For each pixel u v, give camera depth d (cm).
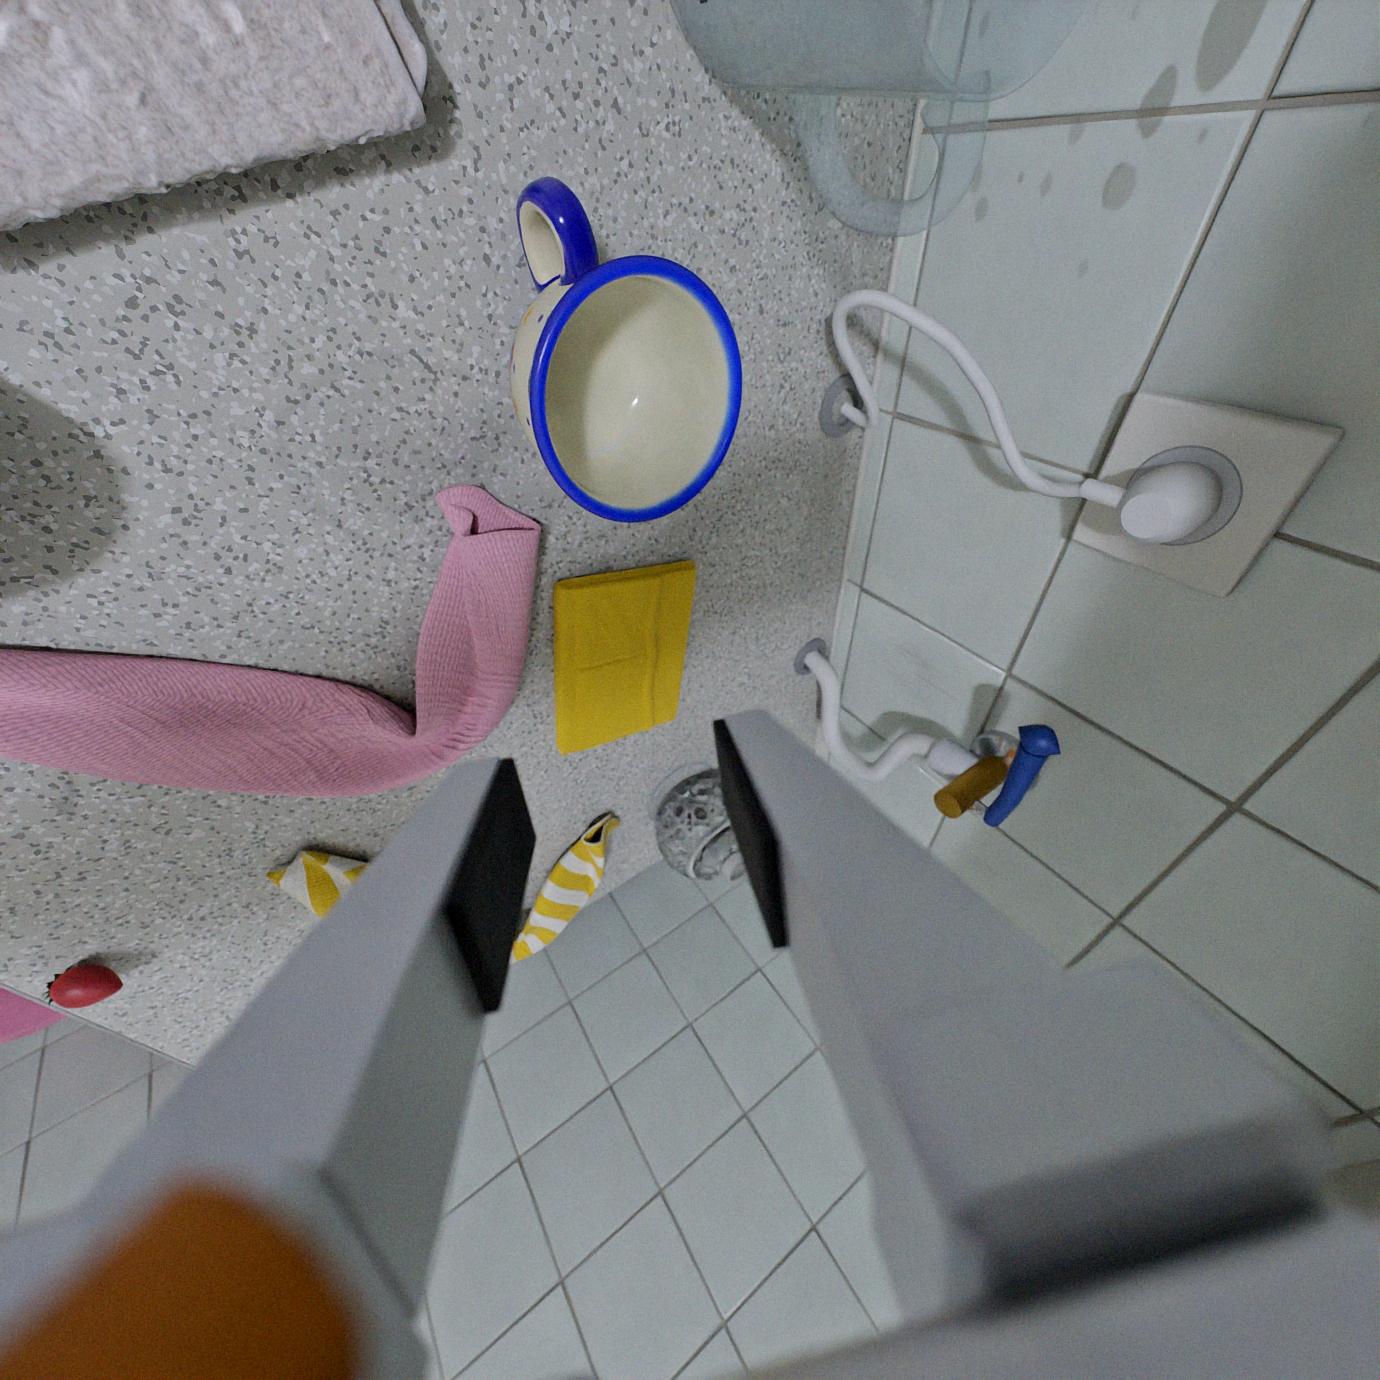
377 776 33.8
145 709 25.2
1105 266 28.7
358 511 27.3
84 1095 90.3
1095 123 26.9
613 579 37.3
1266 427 25.4
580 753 45.9
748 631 49.9
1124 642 35.3
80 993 30.1
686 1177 81.0
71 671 23.2
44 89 15.2
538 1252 75.8
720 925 107.9
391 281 23.4
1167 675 34.1
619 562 37.8
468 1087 5.5
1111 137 26.6
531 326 22.7
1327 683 28.2
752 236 31.0
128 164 16.6
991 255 32.7
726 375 26.8
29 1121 88.0
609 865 57.6
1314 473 25.0
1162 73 24.5
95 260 18.8
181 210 19.3
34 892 28.2
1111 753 39.0
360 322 23.5
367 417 25.4
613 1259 75.1
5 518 20.8
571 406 29.5
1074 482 30.7
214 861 32.8
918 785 57.4
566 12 22.0
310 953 5.1
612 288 26.1
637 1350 69.2
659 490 29.1
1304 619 27.9
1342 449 24.6
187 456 22.7
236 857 33.4
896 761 51.3
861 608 53.7
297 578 27.3
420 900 5.6
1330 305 23.3
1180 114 24.7
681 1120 85.9
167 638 25.6
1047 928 50.8
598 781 49.2
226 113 17.1
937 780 55.0
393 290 23.6
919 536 44.8
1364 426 23.9
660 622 41.6
